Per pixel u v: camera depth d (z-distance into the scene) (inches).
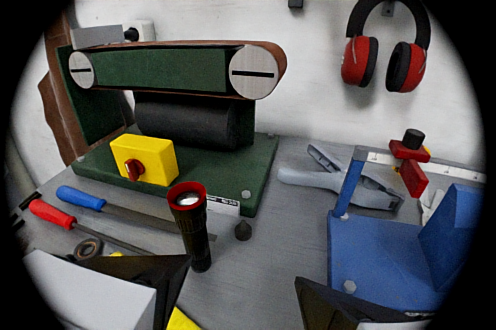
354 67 14.92
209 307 8.81
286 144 21.20
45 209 11.78
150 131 16.86
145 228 12.32
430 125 18.30
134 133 20.31
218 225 12.64
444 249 8.31
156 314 2.39
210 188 13.64
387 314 2.81
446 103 16.79
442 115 17.45
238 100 16.12
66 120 29.84
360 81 15.61
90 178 15.89
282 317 8.49
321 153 17.50
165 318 2.96
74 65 14.16
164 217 13.08
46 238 11.16
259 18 17.82
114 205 13.12
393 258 9.84
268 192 15.16
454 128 17.61
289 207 13.95
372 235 11.08
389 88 15.67
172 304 3.51
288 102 21.27
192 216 7.65
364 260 9.84
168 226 12.08
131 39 19.24
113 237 11.66
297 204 14.19
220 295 9.27
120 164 13.72
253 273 10.19
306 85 19.90
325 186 14.56
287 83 20.29
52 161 41.24
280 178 14.76
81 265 2.39
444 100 16.73
